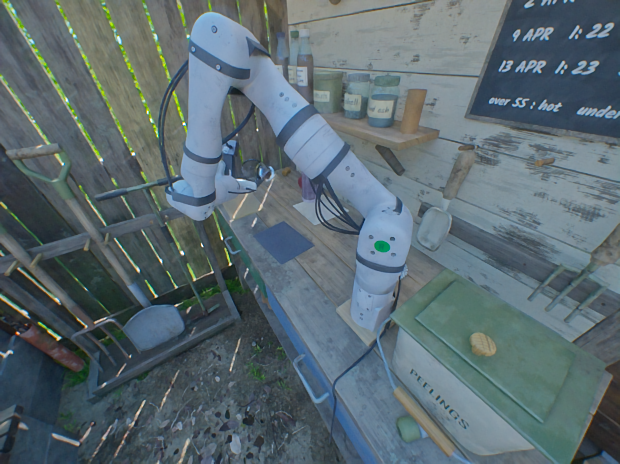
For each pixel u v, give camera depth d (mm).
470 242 649
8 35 752
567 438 288
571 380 335
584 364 351
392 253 423
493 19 474
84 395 1229
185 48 991
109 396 1220
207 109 399
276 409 1151
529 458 416
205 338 1407
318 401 562
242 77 380
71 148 955
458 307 422
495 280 651
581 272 470
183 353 1378
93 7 811
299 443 1052
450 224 643
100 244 1021
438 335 384
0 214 941
